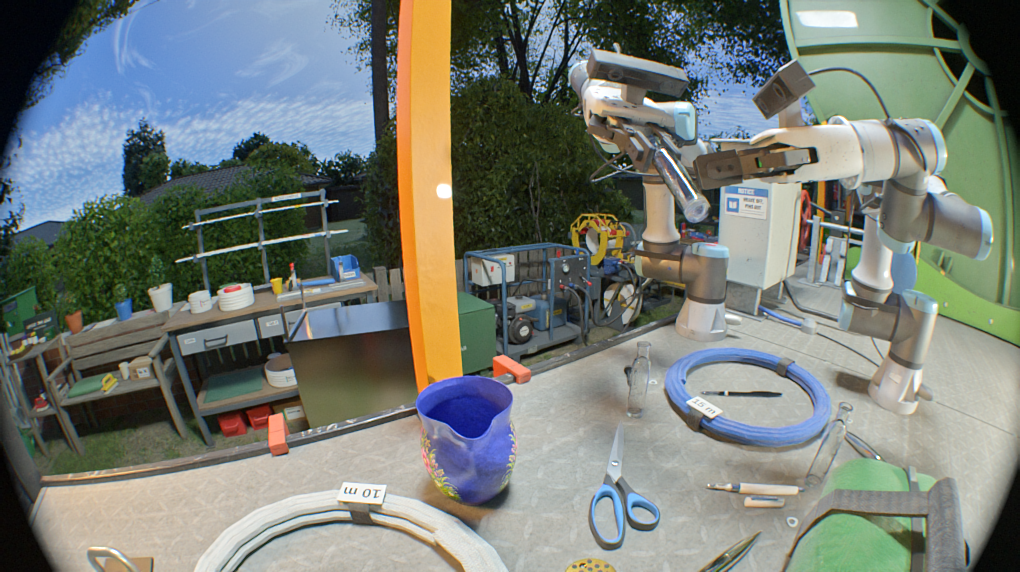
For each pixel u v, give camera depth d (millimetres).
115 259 2613
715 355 636
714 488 347
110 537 165
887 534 122
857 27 770
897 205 230
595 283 3379
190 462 335
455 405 400
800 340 714
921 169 178
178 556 202
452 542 281
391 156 4736
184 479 314
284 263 5879
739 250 854
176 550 208
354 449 438
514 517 340
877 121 197
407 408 520
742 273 858
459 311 2469
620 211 6402
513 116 5266
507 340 2733
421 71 353
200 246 1787
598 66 349
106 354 1450
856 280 440
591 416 515
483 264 2868
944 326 666
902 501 125
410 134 369
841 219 1168
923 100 630
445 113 384
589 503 354
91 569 103
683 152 584
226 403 1673
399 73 375
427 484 386
